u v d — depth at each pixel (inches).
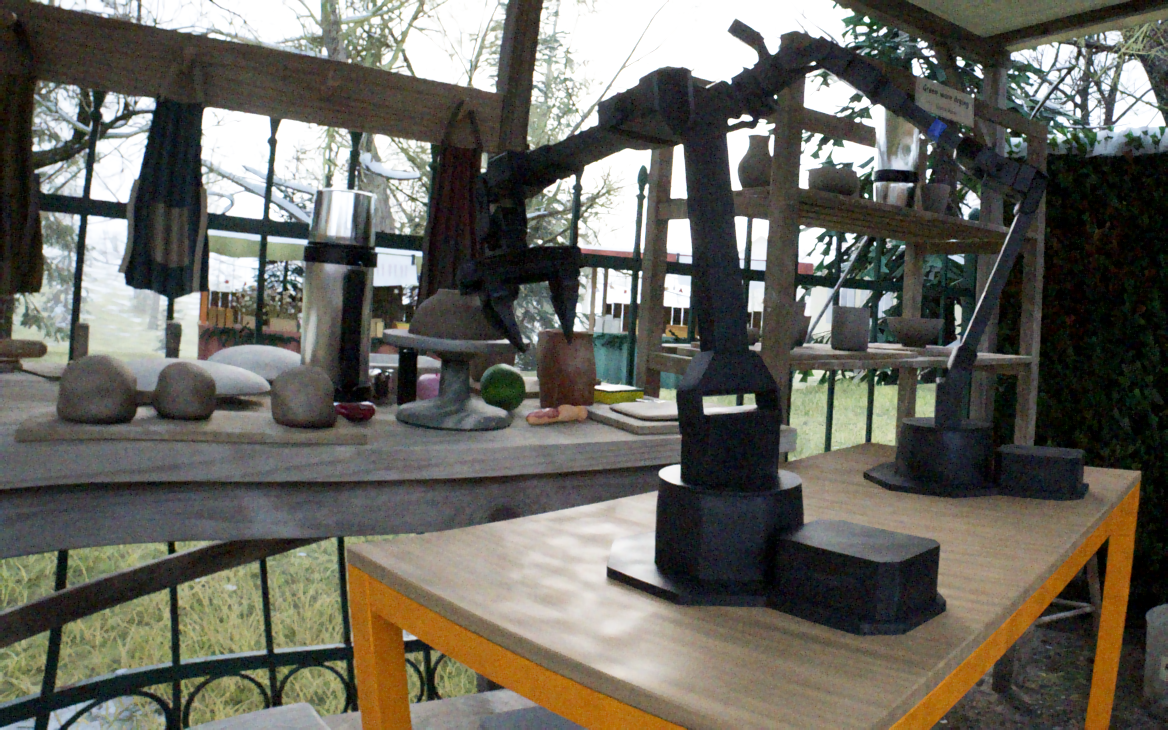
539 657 19.37
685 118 29.80
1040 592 28.87
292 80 50.52
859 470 47.14
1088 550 36.06
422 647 61.20
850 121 90.61
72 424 23.95
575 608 22.39
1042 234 86.85
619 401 54.67
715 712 16.86
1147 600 107.76
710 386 27.11
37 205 36.72
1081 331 110.55
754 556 25.68
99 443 23.68
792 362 60.73
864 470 47.21
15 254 36.04
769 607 24.04
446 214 57.81
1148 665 76.42
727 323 28.69
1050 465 41.36
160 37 43.34
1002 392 117.35
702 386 26.86
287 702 59.91
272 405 31.17
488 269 36.72
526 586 23.64
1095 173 114.22
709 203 29.31
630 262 78.67
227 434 27.87
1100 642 47.10
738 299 29.40
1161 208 104.67
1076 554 33.84
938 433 43.00
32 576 74.33
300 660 53.23
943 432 42.94
